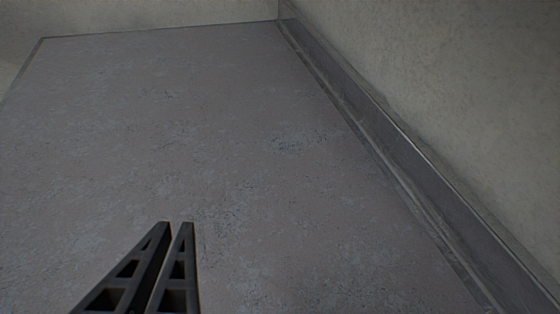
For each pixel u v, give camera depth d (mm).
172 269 93
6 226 338
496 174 303
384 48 441
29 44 712
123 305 81
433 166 347
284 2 741
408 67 399
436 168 344
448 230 339
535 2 243
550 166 254
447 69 339
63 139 444
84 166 407
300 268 314
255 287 299
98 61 616
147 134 458
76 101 514
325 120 498
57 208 358
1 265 306
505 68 276
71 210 356
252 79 584
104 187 382
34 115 483
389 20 420
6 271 302
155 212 358
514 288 273
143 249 101
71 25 710
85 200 367
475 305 293
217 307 284
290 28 730
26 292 288
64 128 462
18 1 653
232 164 419
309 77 597
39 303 282
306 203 375
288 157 432
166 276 90
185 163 417
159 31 732
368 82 497
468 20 303
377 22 447
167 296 88
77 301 284
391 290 301
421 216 368
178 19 766
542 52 245
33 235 331
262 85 570
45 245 323
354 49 522
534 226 276
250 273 309
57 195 371
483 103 303
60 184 384
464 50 314
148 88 550
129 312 81
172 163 416
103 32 739
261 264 316
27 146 431
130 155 425
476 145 320
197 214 358
